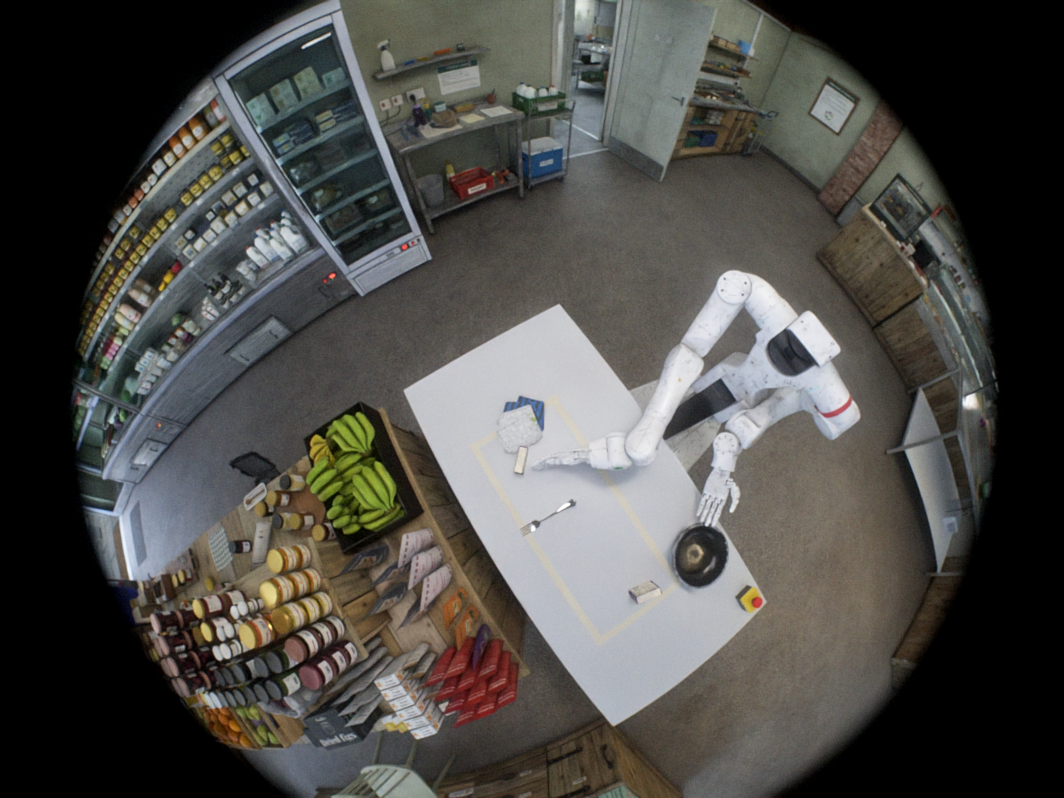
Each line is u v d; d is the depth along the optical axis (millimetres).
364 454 923
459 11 998
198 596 785
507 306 2090
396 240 1867
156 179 509
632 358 1949
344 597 751
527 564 822
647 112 2162
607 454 770
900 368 1912
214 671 362
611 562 821
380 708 754
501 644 854
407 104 1563
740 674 1223
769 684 1160
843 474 1638
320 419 1807
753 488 1643
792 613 1333
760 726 1028
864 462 1659
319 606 610
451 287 2159
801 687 1098
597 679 692
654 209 2526
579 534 852
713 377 912
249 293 1529
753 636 1311
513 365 1038
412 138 1597
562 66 2508
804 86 1909
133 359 1215
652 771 956
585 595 789
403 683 679
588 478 909
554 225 2400
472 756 1079
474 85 1663
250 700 358
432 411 982
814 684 1082
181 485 1581
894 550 1362
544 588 798
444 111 1528
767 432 1768
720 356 1963
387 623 853
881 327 2000
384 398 1857
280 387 1892
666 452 933
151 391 1240
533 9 1142
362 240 1719
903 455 1651
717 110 2483
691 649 711
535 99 1715
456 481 905
